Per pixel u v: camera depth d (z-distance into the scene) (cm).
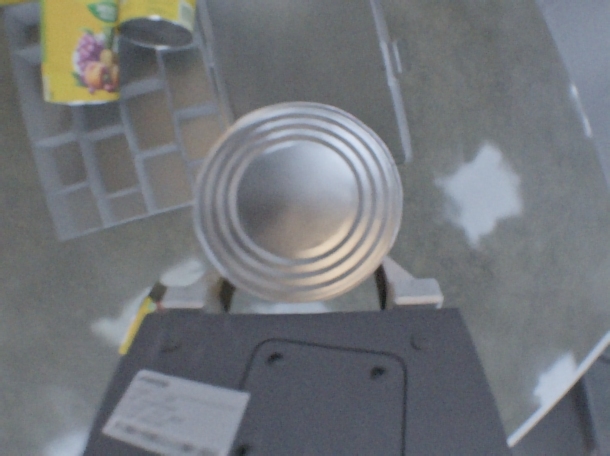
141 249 42.4
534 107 54.1
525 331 60.8
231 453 7.8
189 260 44.1
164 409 8.8
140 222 41.9
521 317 59.9
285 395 9.1
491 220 54.8
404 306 12.1
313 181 12.3
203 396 9.2
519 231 56.7
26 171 37.5
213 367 10.0
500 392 61.7
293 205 12.2
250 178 12.4
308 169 12.4
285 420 8.5
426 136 49.7
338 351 10.2
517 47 51.7
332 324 11.0
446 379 9.0
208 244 12.2
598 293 65.6
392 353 9.9
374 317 11.1
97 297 41.8
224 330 11.1
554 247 59.6
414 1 46.3
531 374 63.3
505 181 54.5
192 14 31.2
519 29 51.3
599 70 156.4
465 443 7.5
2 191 37.0
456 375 9.1
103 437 8.2
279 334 10.9
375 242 11.9
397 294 12.2
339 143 12.6
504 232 55.9
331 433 8.1
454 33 48.5
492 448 7.3
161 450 7.9
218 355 10.3
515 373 61.9
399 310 11.3
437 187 51.3
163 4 28.1
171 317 11.7
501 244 56.1
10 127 36.2
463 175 52.2
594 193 60.9
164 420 8.6
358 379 9.3
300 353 10.2
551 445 191.5
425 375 9.2
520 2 50.7
